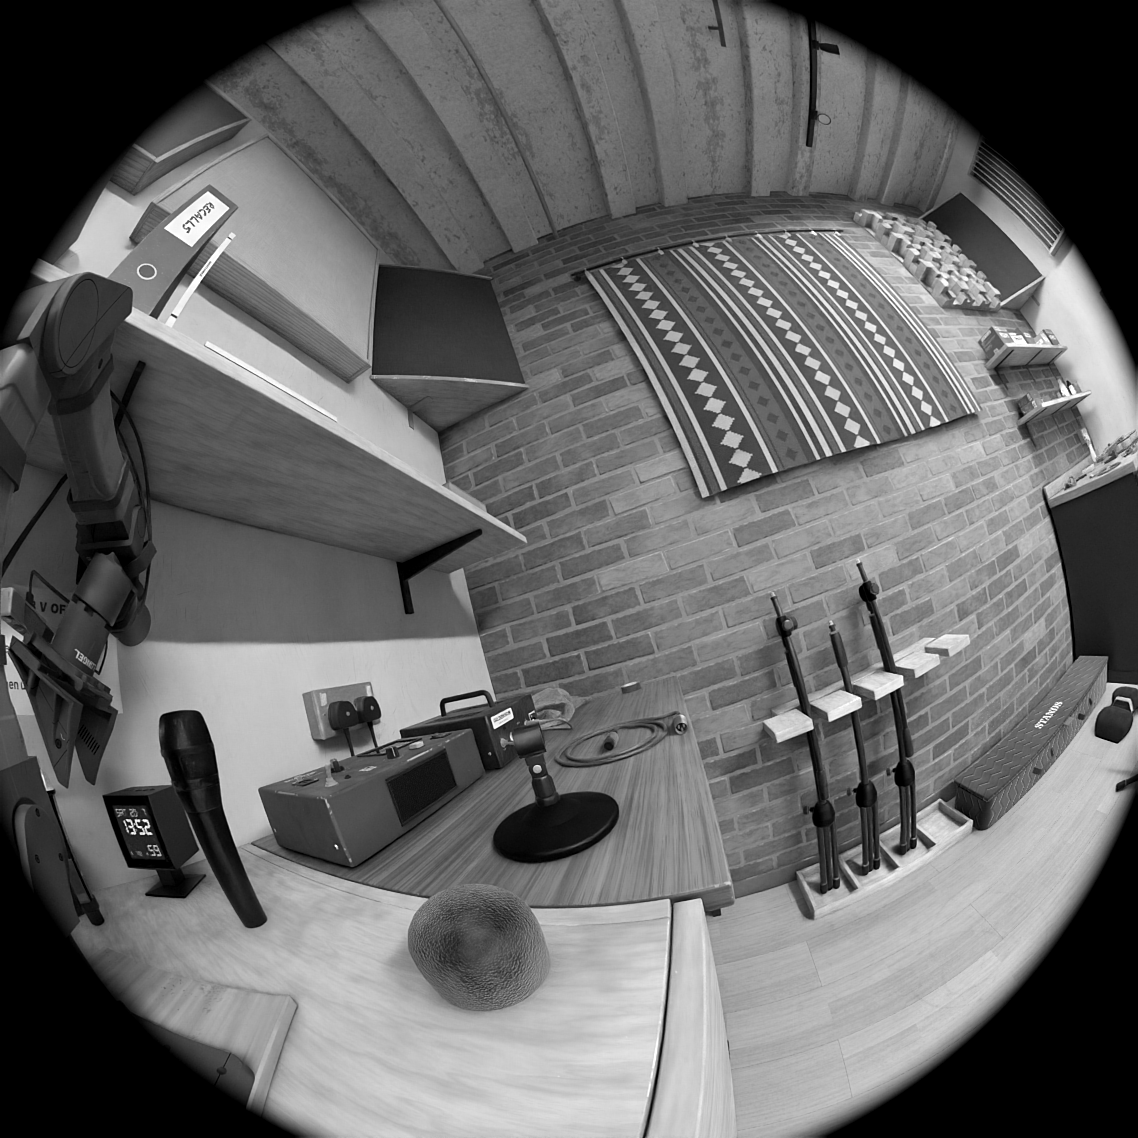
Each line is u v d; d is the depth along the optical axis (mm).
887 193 698
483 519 794
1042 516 560
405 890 209
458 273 1338
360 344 783
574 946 131
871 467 889
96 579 132
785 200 1030
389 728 674
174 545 326
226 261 315
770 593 964
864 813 665
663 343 1108
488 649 1192
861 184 732
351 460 440
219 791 161
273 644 476
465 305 1281
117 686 192
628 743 508
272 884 191
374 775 324
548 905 177
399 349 1050
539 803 293
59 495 124
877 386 867
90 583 125
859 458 908
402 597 874
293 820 266
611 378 1185
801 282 966
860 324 884
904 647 804
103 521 140
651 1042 56
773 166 869
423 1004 87
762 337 991
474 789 463
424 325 1138
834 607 898
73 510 104
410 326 1105
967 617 720
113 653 198
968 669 694
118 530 159
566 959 121
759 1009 345
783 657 931
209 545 391
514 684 1153
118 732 174
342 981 93
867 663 842
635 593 1080
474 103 541
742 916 732
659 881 175
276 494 431
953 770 652
